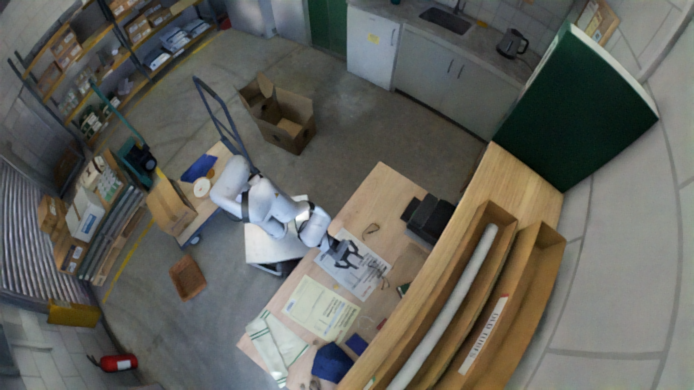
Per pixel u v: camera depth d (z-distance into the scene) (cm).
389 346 38.4
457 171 220.9
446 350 35.8
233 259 183.7
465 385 35.0
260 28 270.7
